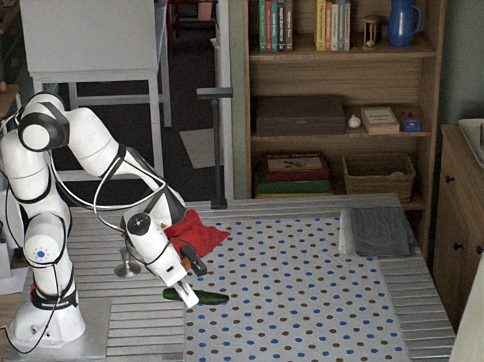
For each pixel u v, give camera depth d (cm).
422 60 408.6
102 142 250.9
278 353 271.3
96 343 275.2
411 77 412.8
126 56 463.4
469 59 412.3
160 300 296.3
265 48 382.1
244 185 437.7
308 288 300.5
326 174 409.9
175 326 284.9
